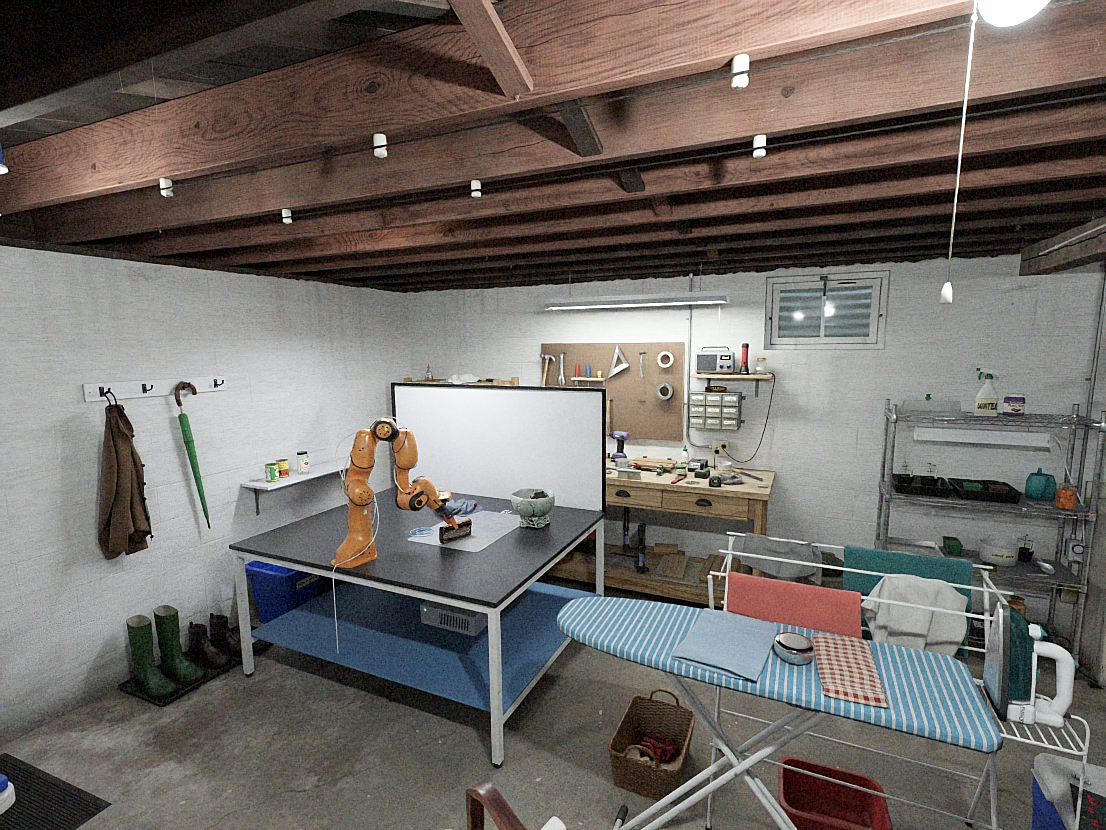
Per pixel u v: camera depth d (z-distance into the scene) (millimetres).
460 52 1142
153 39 930
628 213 2255
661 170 1788
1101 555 2913
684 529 4080
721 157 1708
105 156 1677
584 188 1903
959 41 1123
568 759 2383
